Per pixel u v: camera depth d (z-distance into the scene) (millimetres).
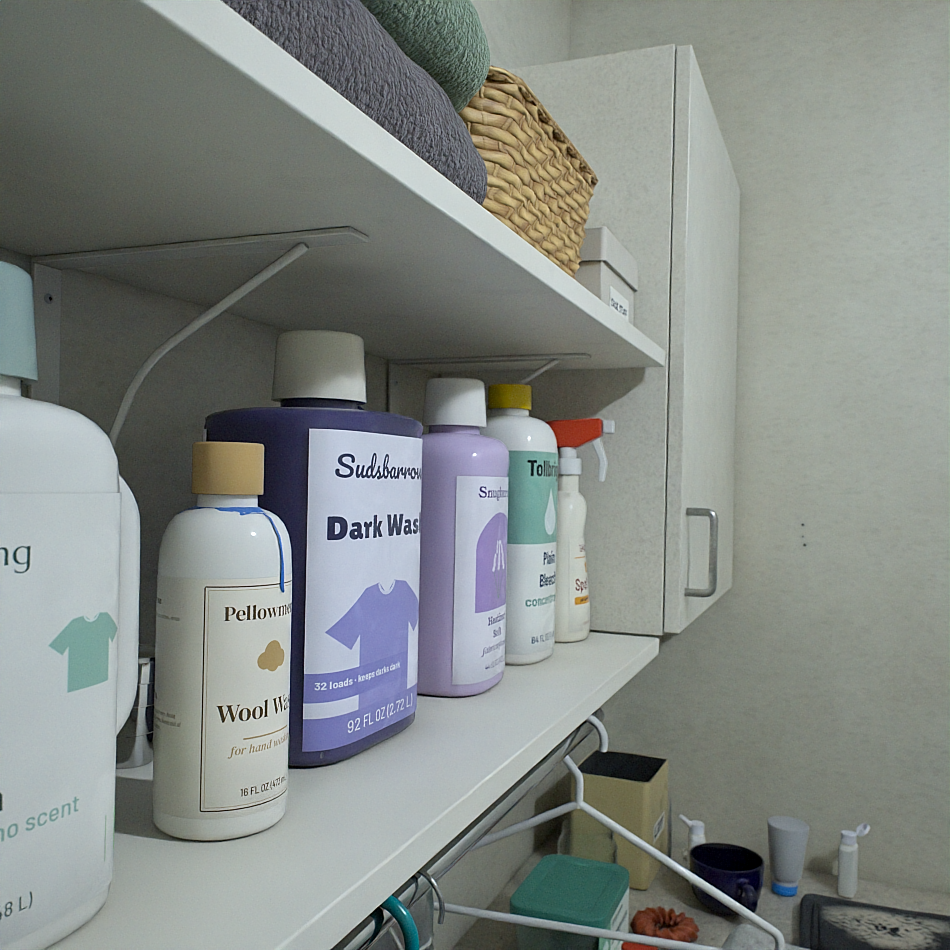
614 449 1085
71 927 340
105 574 353
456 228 493
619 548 1082
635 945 1030
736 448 1575
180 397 714
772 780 1547
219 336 757
